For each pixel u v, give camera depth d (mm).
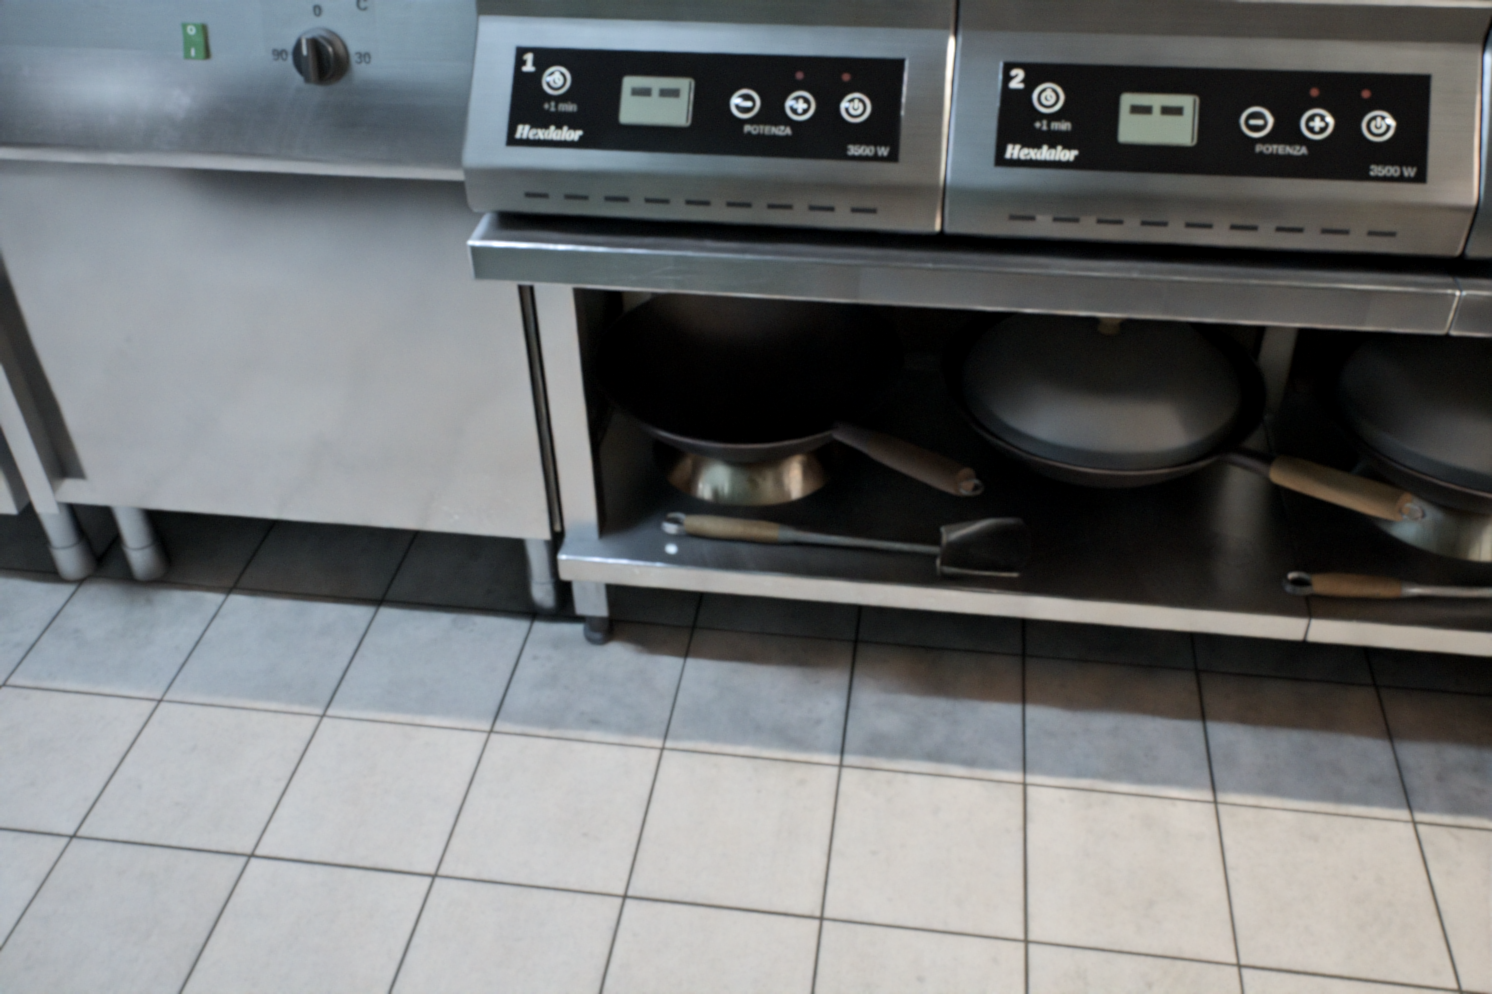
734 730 1630
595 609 1704
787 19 1197
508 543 1902
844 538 1601
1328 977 1368
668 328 1804
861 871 1474
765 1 1190
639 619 1780
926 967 1384
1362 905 1428
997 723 1630
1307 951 1388
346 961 1404
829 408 1739
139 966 1406
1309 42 1146
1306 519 1636
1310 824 1508
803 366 1800
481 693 1686
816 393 1770
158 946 1423
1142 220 1164
